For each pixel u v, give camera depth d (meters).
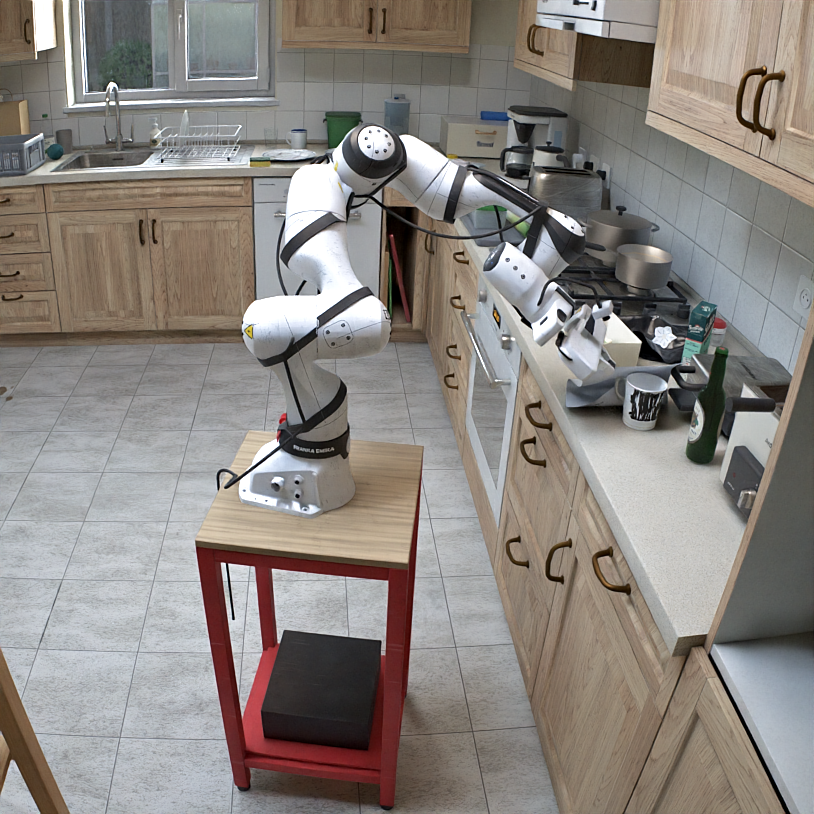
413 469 1.583
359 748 1.693
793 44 1.098
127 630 2.162
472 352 2.632
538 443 1.840
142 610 2.239
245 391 3.455
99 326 3.693
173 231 3.509
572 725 1.555
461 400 2.862
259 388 3.486
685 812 1.016
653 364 1.785
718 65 1.354
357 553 1.347
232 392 3.441
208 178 3.407
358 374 3.651
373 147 1.325
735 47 1.284
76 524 2.566
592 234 2.309
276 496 1.453
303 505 1.442
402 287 3.812
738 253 1.932
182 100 3.775
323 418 1.365
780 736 0.868
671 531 1.233
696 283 2.183
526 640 1.943
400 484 1.535
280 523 1.406
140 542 2.513
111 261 3.541
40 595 2.248
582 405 1.578
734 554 1.185
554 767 1.667
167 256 3.570
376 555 1.345
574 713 1.545
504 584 2.212
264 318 1.282
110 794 1.679
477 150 3.750
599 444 1.460
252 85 3.842
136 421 3.182
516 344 2.033
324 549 1.351
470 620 2.297
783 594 0.983
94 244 3.489
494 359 2.297
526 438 1.971
